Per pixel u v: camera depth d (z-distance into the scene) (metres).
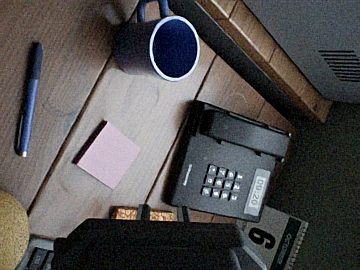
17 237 0.408
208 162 0.620
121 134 0.526
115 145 0.523
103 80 0.503
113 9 0.494
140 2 0.477
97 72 0.496
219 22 0.591
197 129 0.593
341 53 0.576
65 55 0.464
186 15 0.620
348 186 0.747
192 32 0.464
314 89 0.761
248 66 0.704
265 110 0.748
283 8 0.533
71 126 0.487
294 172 0.846
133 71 0.499
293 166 0.855
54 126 0.472
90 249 0.181
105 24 0.490
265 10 0.560
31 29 0.432
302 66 0.678
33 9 0.429
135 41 0.454
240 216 0.660
